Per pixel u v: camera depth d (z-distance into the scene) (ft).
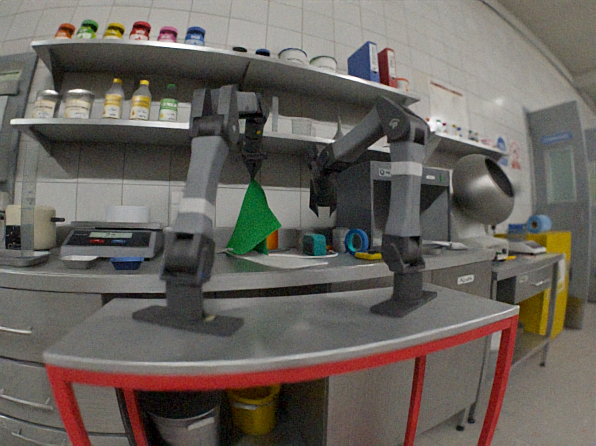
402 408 2.815
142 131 3.075
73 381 0.865
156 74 3.648
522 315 5.669
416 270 1.874
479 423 3.500
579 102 11.874
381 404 2.691
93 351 0.976
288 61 3.646
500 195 3.960
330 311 1.797
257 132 2.713
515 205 7.261
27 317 1.475
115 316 1.442
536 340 4.781
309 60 4.704
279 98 4.453
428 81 5.894
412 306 1.735
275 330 1.455
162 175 3.711
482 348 3.446
